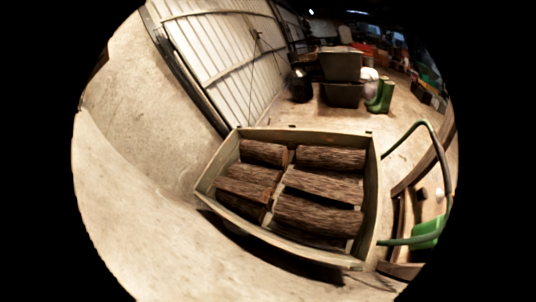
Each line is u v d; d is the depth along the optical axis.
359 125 0.815
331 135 0.463
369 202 0.275
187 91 0.564
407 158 0.435
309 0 1.333
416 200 0.188
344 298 0.078
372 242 0.156
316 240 0.309
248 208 0.487
